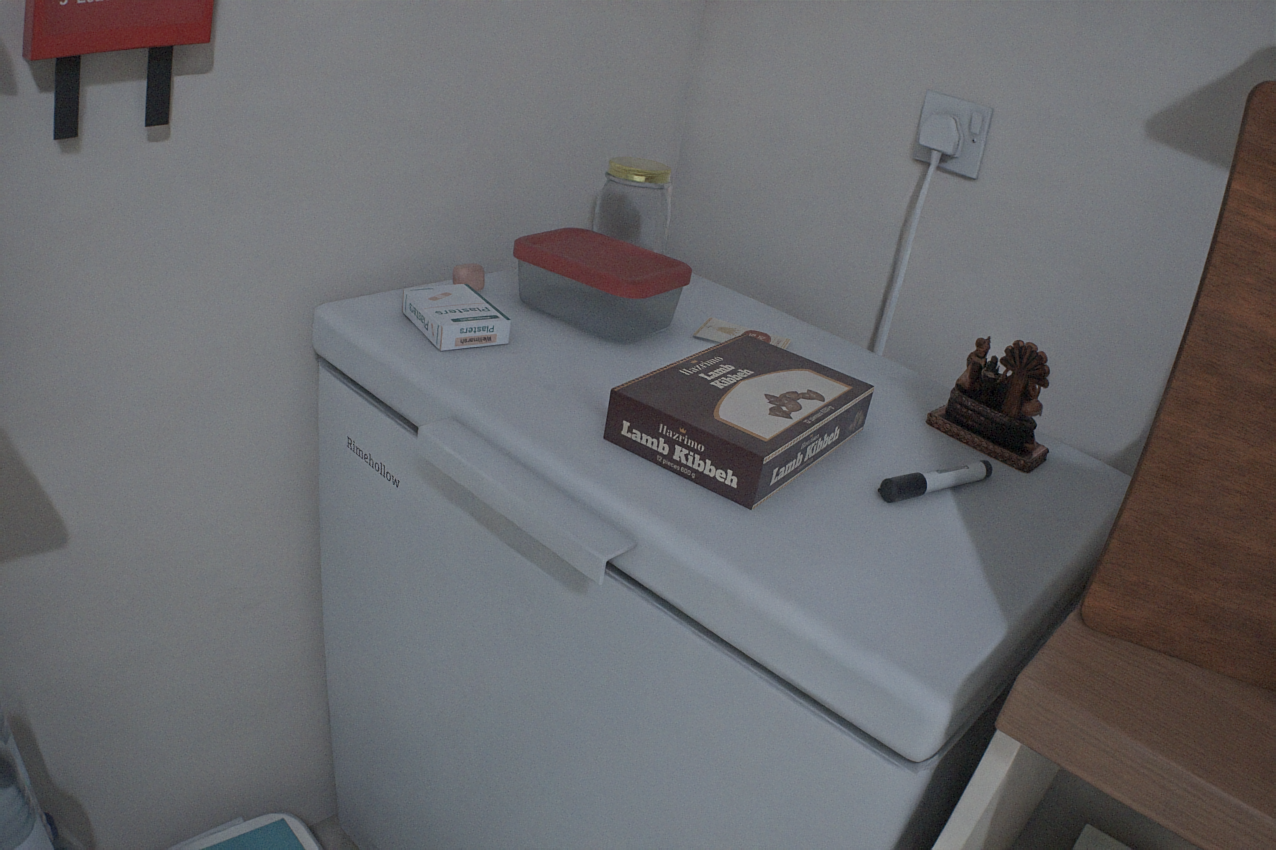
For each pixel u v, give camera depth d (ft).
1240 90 2.544
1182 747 1.381
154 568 3.135
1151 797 1.377
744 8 3.844
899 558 2.229
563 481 2.382
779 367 2.785
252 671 3.687
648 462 2.466
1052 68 3.013
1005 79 3.154
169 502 3.086
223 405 3.111
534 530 2.320
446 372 2.760
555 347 3.046
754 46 3.866
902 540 2.306
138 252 2.633
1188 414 1.463
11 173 2.195
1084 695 1.494
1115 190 2.980
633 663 2.382
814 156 3.817
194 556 3.256
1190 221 2.810
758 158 4.009
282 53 2.703
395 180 3.259
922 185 3.516
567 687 2.604
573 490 2.361
